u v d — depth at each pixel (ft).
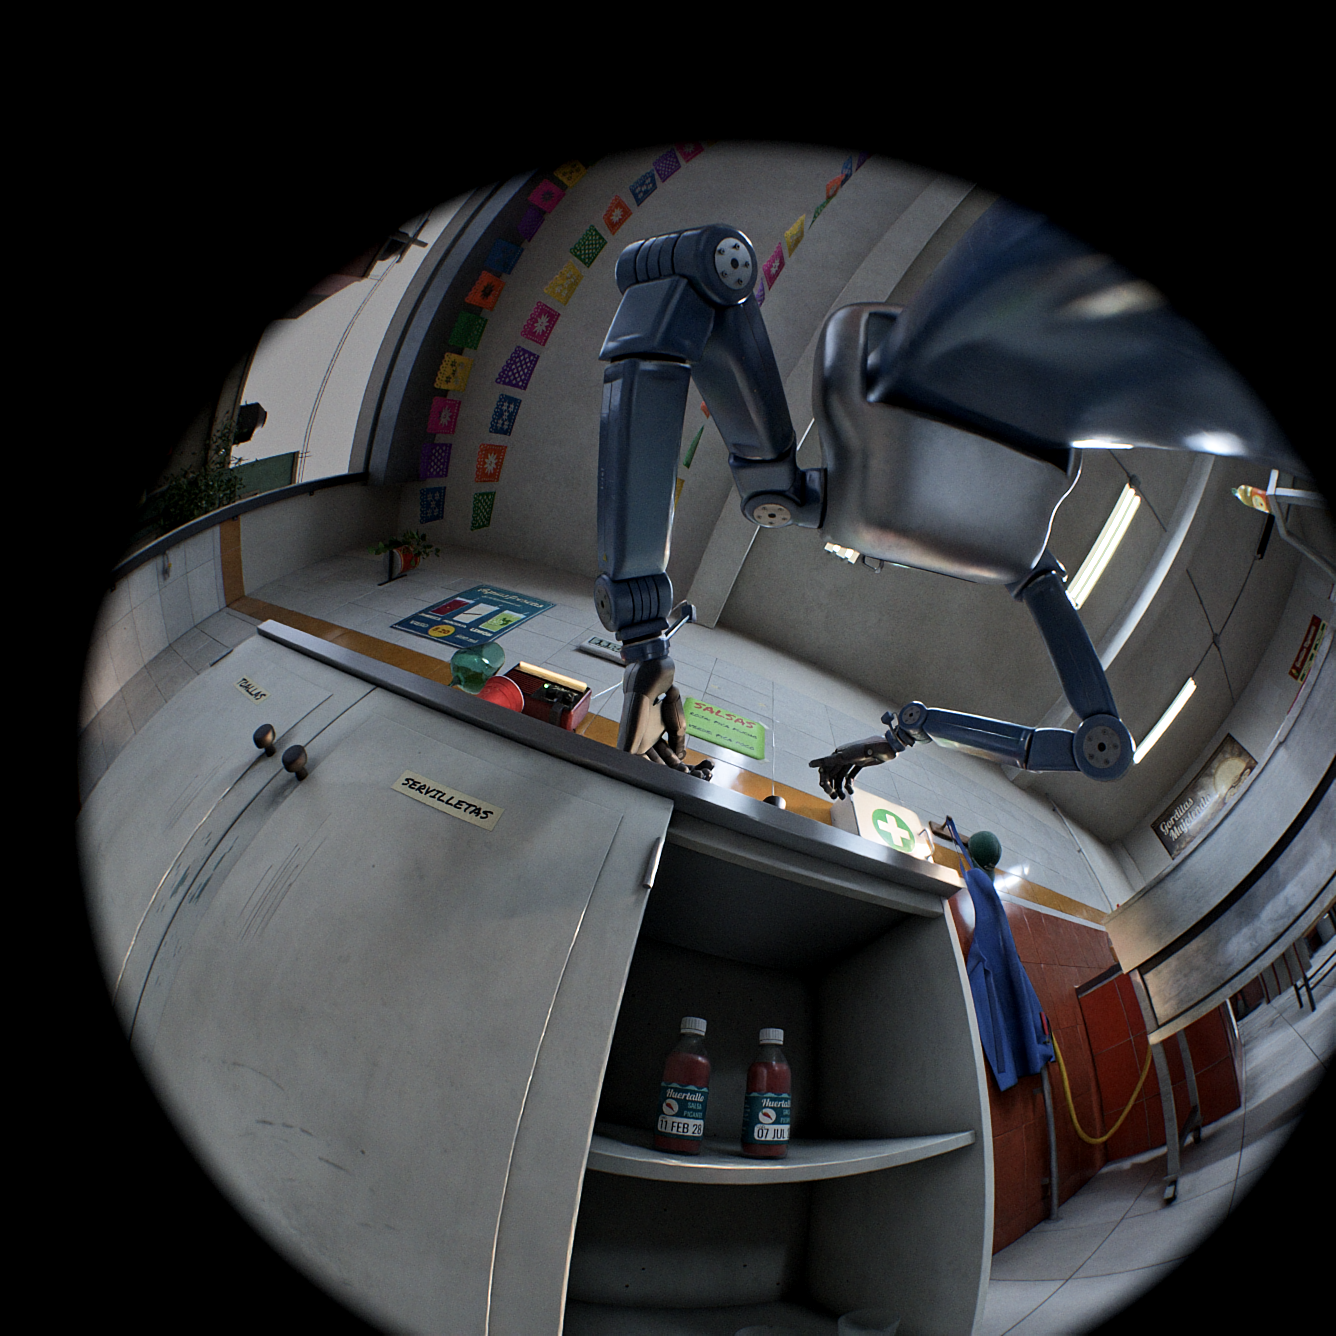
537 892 0.943
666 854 1.686
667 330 0.492
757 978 2.374
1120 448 2.794
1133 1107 1.550
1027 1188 1.266
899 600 6.786
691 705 4.560
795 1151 0.991
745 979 2.337
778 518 1.861
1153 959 1.649
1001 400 0.542
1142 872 9.187
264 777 0.621
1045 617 1.566
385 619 3.394
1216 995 0.846
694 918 2.062
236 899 0.368
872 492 1.145
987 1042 2.479
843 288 2.233
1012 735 1.885
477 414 4.061
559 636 4.616
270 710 0.746
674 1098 0.895
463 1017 0.619
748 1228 1.054
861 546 1.446
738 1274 0.779
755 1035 2.058
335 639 2.743
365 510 4.229
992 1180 0.637
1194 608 4.394
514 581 5.574
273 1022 0.285
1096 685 1.347
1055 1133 1.745
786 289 2.430
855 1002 1.998
